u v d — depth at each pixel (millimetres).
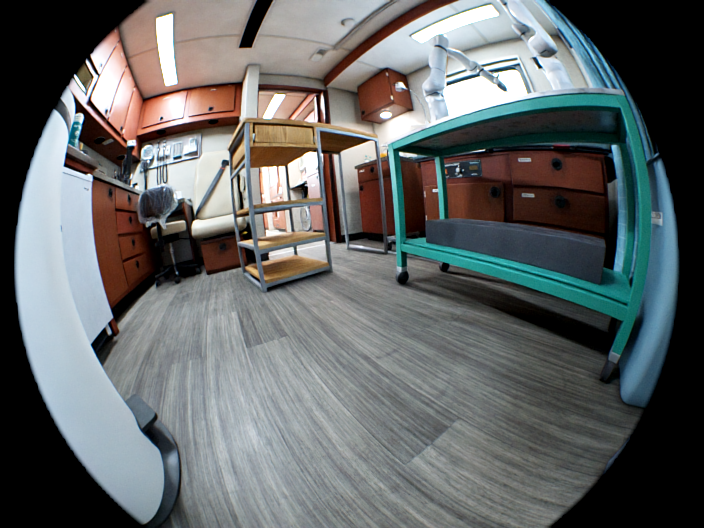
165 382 408
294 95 2346
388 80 1686
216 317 850
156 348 565
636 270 120
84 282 365
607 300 210
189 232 1760
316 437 319
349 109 2272
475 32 733
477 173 1033
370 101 1987
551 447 139
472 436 259
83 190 332
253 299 1045
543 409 236
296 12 758
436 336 614
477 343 535
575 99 152
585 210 517
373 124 2484
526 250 493
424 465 230
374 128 2493
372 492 194
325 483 216
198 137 1805
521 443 192
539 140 479
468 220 844
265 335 708
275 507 156
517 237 517
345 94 2193
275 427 339
